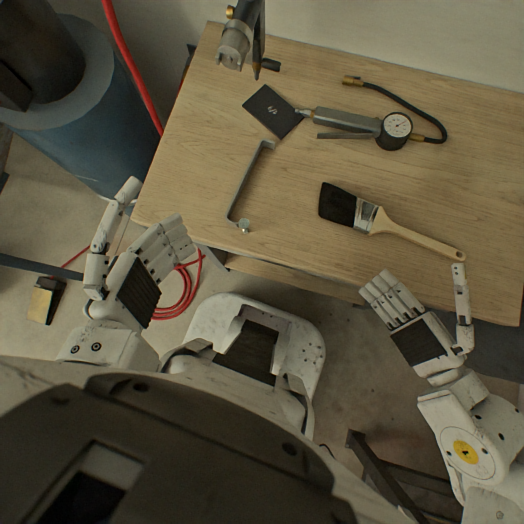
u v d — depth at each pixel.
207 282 1.481
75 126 0.602
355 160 0.624
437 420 0.406
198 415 0.120
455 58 0.624
